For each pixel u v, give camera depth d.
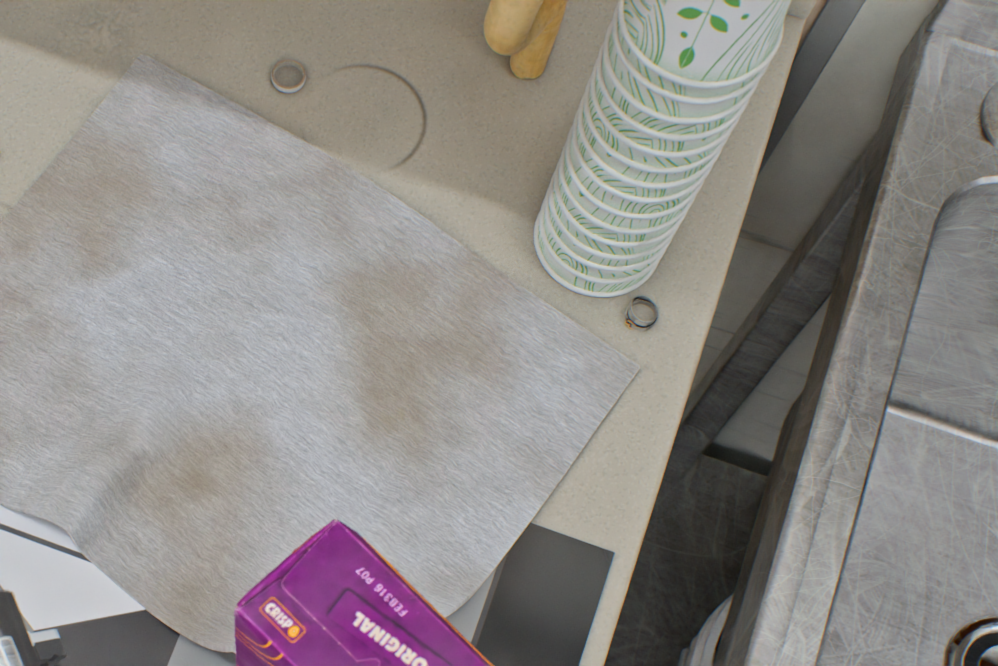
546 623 0.885
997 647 1.176
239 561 0.890
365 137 0.984
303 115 0.989
